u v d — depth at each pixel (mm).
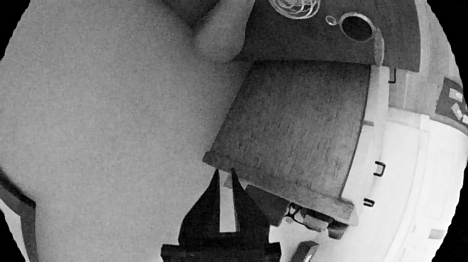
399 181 1070
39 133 185
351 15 144
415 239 762
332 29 183
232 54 238
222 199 473
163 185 353
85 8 190
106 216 279
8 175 135
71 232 229
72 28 187
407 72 880
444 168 779
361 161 219
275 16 209
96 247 265
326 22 179
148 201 335
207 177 425
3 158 126
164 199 359
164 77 315
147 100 303
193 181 401
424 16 409
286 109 321
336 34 187
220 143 376
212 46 223
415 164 1016
